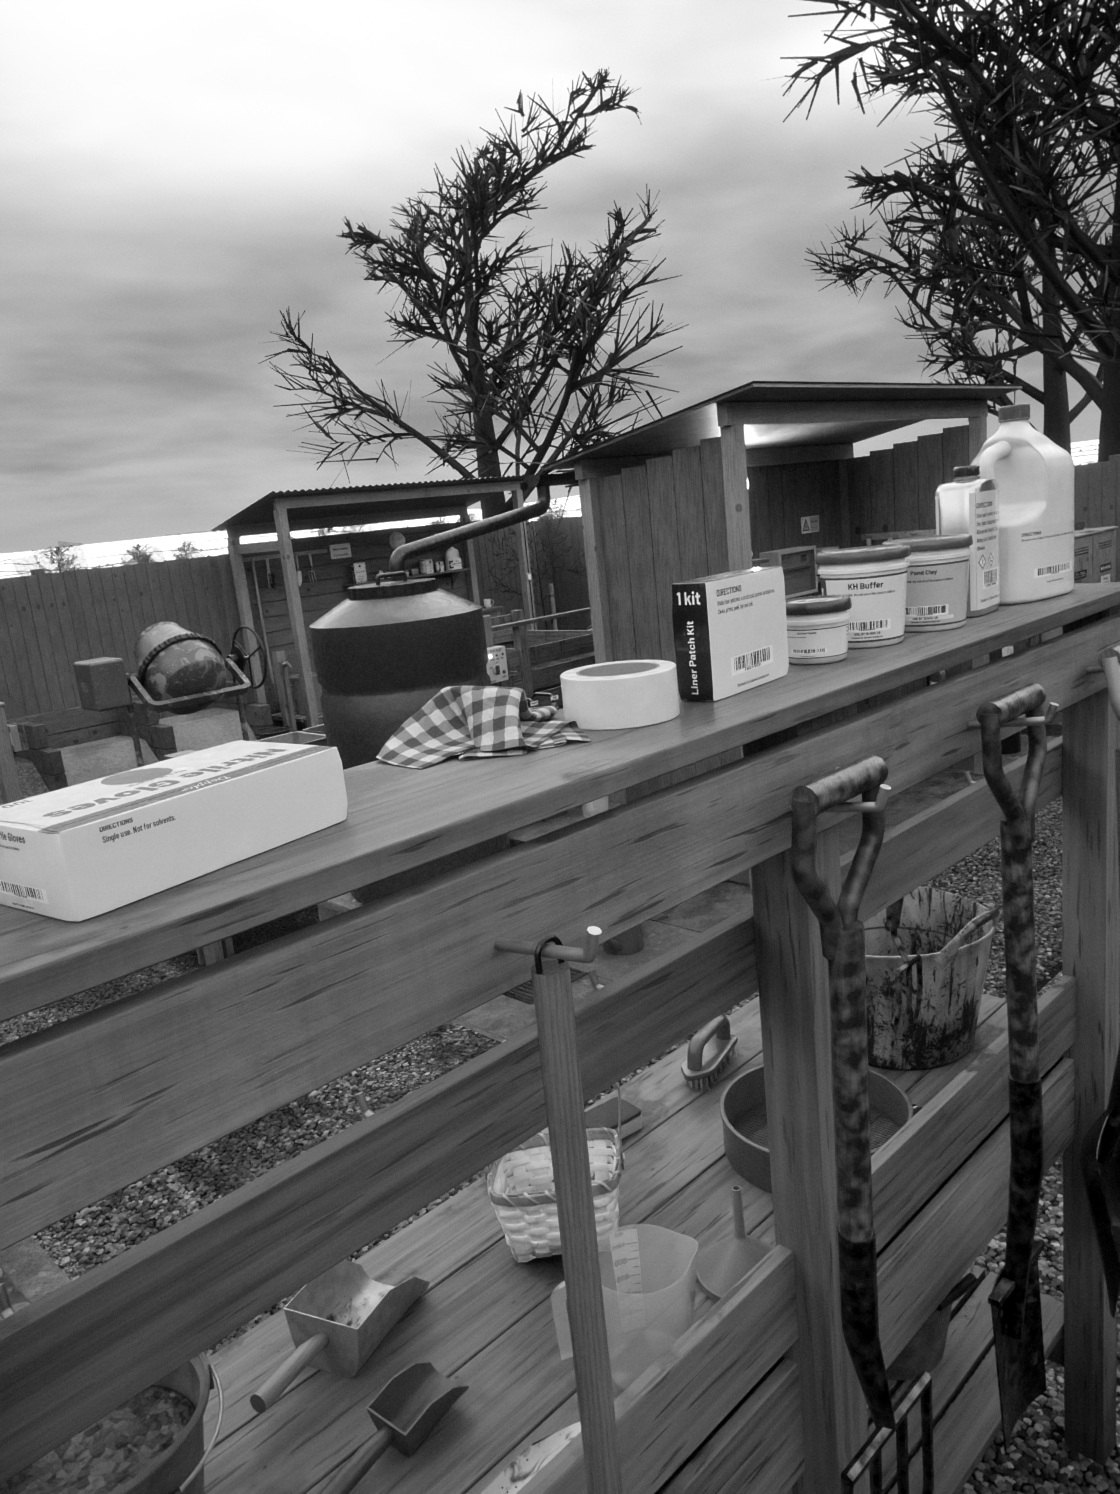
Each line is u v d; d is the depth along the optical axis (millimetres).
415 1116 868
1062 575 1617
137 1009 599
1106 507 9095
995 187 16585
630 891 890
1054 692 1494
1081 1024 1860
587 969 4434
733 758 5031
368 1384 1282
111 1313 702
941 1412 1882
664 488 4960
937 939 2016
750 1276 1221
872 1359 1128
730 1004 1168
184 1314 739
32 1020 4514
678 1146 1686
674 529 4972
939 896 2007
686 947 1120
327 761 754
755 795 1005
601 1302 808
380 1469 1165
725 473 4639
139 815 638
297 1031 674
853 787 995
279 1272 790
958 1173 1609
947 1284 1579
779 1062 1204
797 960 1153
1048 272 17159
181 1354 740
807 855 967
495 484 11673
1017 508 1589
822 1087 1182
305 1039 678
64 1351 682
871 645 1311
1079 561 7986
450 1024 4084
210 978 629
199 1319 747
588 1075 1013
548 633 6995
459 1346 1325
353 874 684
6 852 638
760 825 1015
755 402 4663
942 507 1474
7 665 9375
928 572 1373
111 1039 590
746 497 4660
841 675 1149
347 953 695
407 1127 863
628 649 5342
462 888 760
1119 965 1859
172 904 628
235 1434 1232
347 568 11621
